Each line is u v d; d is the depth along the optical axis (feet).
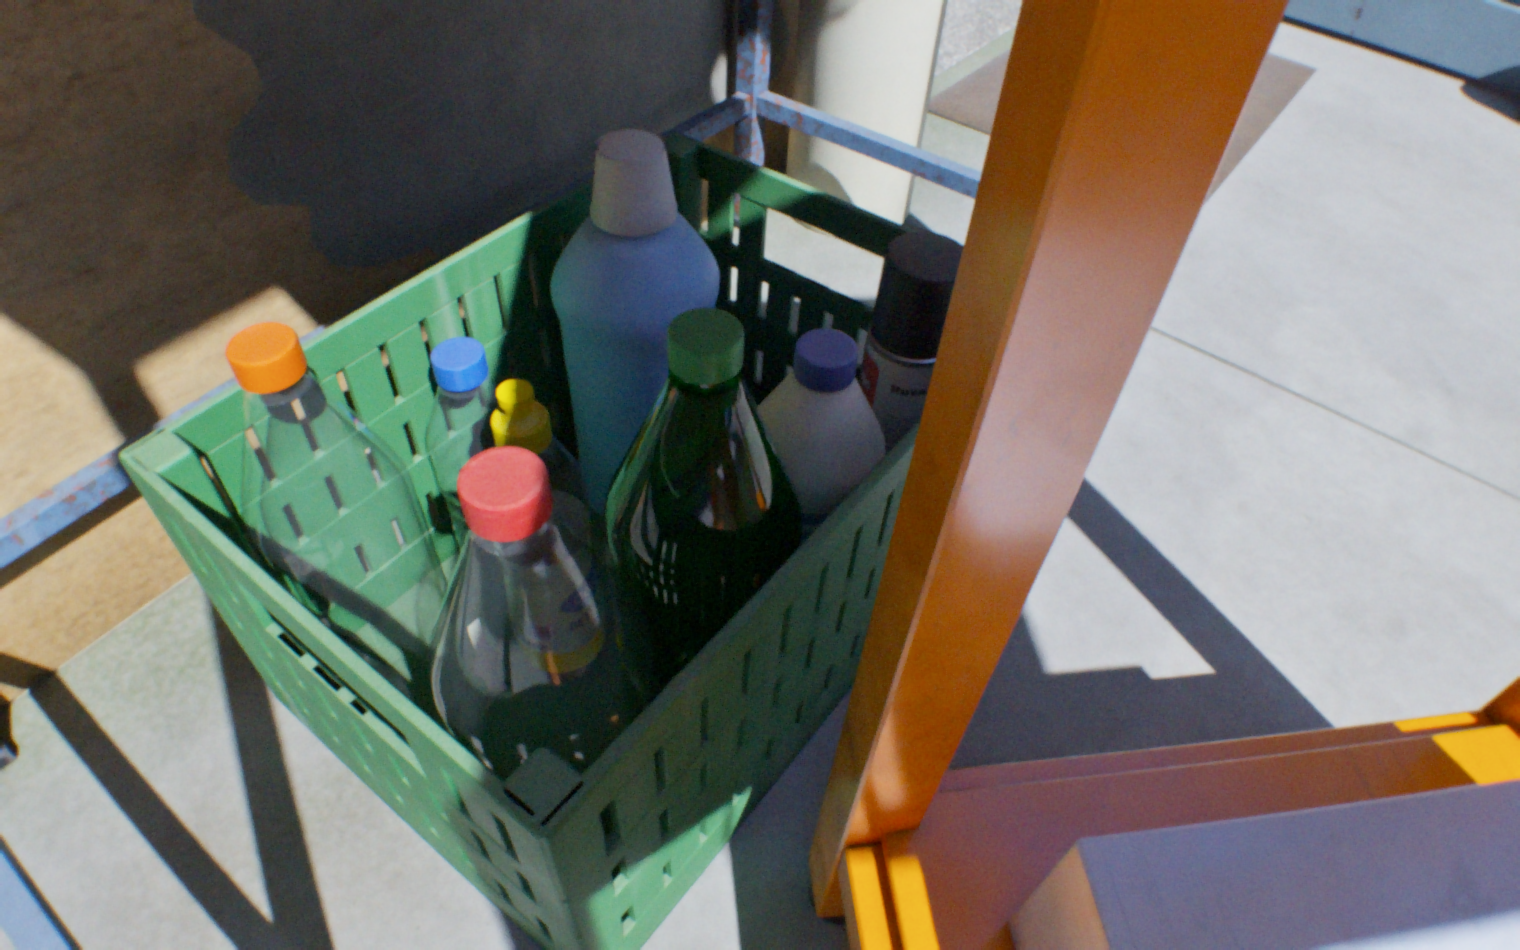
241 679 2.134
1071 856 1.131
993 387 0.744
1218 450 2.760
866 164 3.207
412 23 2.075
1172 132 0.586
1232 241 3.551
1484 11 4.556
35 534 1.789
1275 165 4.003
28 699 2.066
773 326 2.454
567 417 2.480
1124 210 0.628
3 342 1.696
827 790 1.575
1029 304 0.683
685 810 1.547
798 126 3.035
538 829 1.110
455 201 2.445
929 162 2.812
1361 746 1.569
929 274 1.766
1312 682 2.225
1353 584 2.434
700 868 1.842
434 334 1.940
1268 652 2.280
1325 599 2.397
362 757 1.744
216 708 2.080
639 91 2.809
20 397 1.771
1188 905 1.065
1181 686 2.209
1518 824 1.134
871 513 1.572
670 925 1.808
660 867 1.592
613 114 2.764
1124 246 0.651
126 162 1.728
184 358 2.033
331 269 2.245
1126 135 0.585
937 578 0.936
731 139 3.360
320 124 2.017
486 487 1.066
